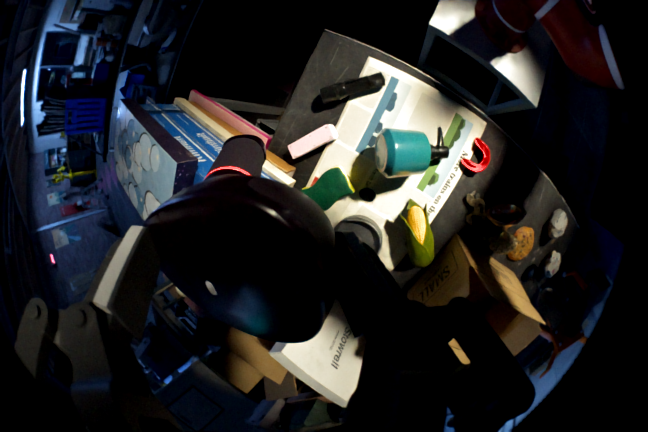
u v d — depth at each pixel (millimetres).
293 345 325
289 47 1272
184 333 1199
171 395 642
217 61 1557
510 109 479
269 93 1390
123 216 3316
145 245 57
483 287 327
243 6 1372
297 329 58
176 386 735
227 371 525
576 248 413
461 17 385
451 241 362
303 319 54
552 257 199
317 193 466
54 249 2189
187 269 60
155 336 1133
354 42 400
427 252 343
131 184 385
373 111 411
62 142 4311
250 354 400
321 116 462
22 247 1088
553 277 347
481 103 692
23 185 2069
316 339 368
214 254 51
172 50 1564
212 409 683
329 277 51
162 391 632
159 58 1679
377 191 433
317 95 458
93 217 3699
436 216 381
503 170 298
